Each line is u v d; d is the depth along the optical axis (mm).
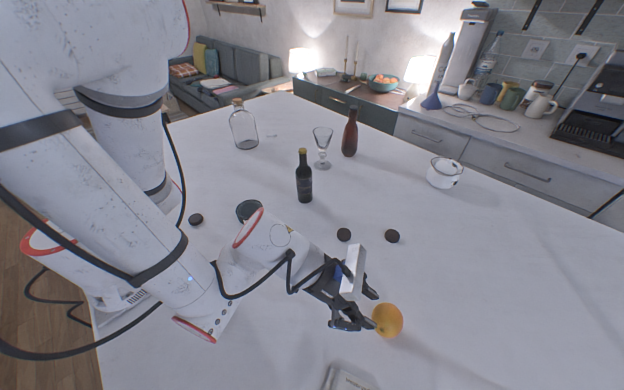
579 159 882
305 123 1211
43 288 1437
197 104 2995
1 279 1484
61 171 197
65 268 412
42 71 187
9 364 1150
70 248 212
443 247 639
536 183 1002
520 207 750
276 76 2734
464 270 588
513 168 1009
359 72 2044
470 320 501
